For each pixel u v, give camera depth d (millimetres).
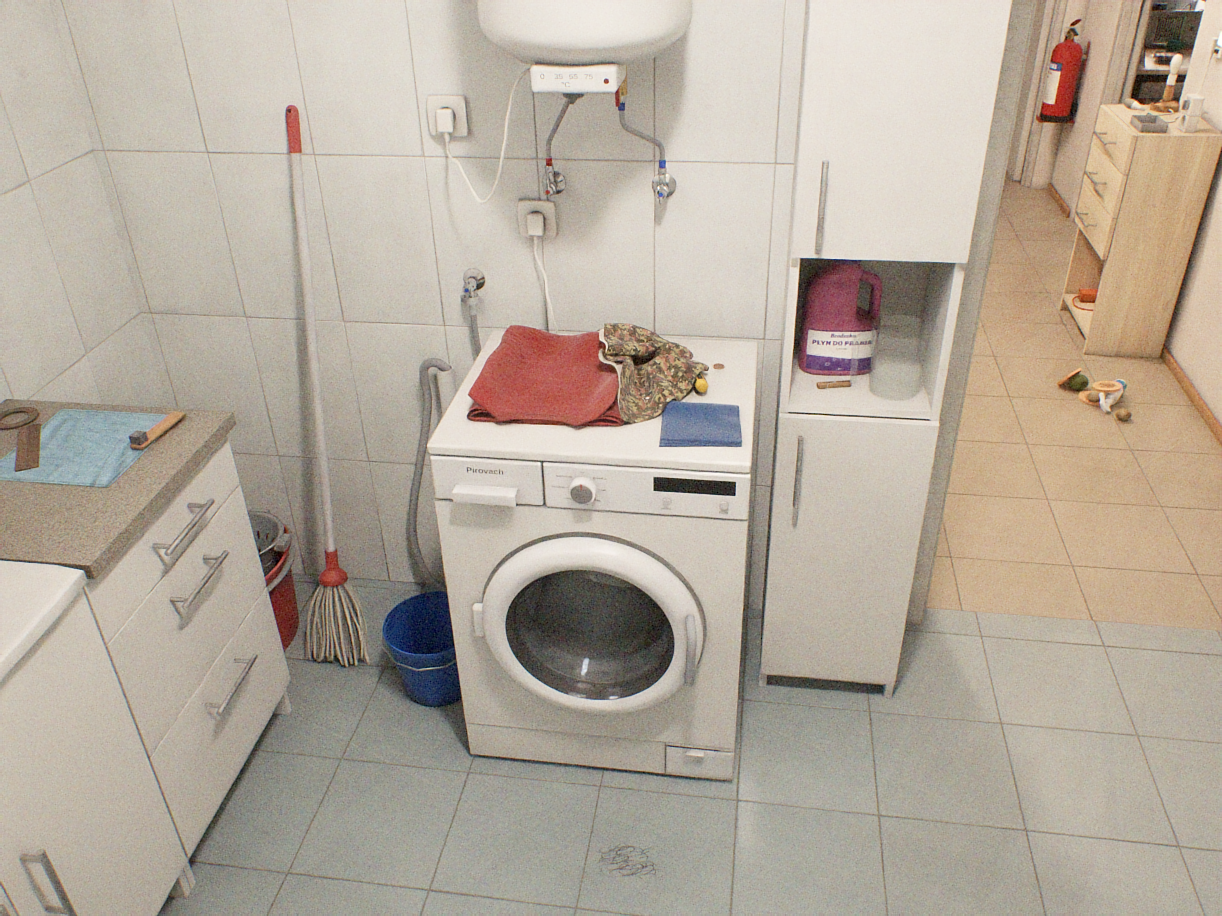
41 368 2204
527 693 2200
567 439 1892
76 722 1647
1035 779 2257
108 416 2026
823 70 1722
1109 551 2939
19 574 1602
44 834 1586
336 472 2721
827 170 1768
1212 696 2454
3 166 2060
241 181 2316
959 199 1802
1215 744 2330
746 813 2198
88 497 1783
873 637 2358
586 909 2016
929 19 1657
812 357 2175
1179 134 3533
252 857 2133
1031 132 5629
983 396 3731
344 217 2325
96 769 1706
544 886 2059
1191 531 3011
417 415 2585
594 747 2262
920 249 1860
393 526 2791
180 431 1971
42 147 2167
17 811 1523
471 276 2342
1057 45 5170
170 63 2195
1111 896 2011
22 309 2136
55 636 1584
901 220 1837
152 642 1846
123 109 2266
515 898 2038
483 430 1927
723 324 2328
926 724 2400
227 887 2074
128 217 2408
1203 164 3561
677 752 2227
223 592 2087
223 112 2235
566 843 2145
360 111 2189
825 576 2286
